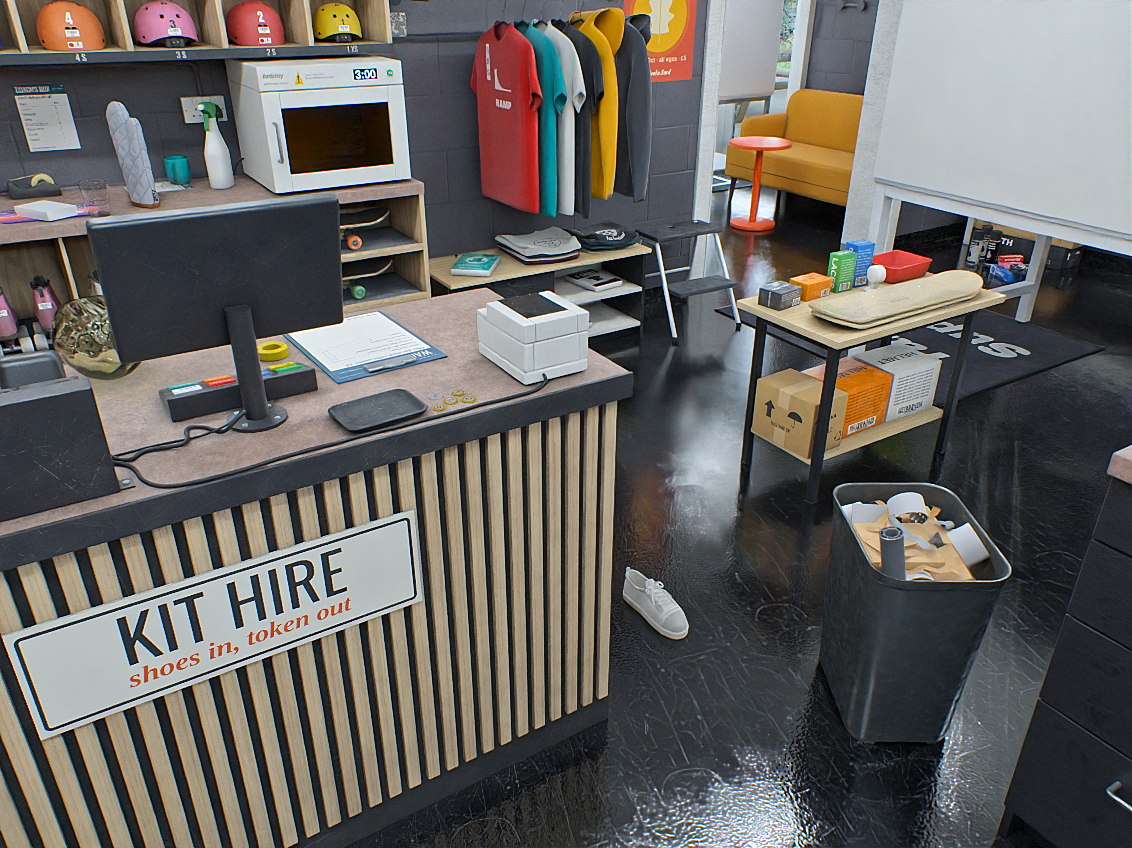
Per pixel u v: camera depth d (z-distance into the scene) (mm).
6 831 1380
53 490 1237
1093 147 2815
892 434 3106
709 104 4420
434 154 3779
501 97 3489
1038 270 4321
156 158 3227
